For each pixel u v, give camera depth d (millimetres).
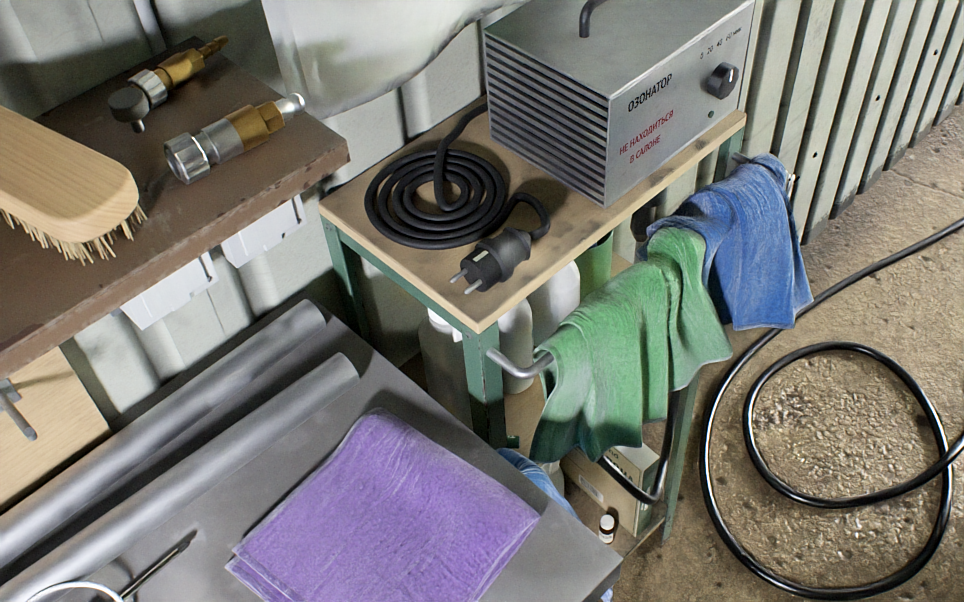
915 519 1733
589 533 821
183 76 709
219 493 869
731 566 1696
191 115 695
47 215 567
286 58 762
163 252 604
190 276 830
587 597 792
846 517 1744
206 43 785
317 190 971
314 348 974
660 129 919
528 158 975
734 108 1010
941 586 1649
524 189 963
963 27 2169
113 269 596
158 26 754
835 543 1712
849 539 1715
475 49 1026
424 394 928
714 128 1007
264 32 820
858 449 1835
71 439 883
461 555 795
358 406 923
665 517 1645
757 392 1917
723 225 966
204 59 728
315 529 825
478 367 904
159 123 691
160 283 811
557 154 931
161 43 761
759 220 980
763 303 1042
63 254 608
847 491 1778
